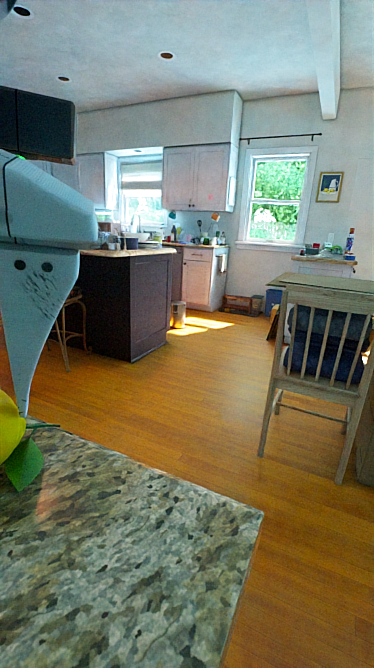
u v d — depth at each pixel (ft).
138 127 13.903
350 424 4.320
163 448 5.155
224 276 14.205
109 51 9.573
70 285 0.447
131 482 0.604
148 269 8.375
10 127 0.468
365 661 2.568
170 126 13.263
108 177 15.676
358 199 11.951
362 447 4.751
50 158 0.520
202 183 13.437
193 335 10.923
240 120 12.902
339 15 7.325
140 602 0.404
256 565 3.360
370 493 4.409
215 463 4.875
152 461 4.848
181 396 6.828
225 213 14.377
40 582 0.420
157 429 5.645
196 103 12.536
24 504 0.540
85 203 0.413
